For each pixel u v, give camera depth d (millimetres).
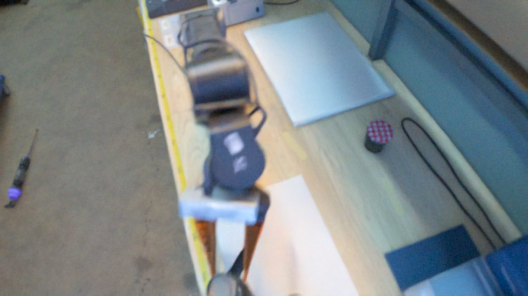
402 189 802
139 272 1500
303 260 705
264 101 991
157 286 1461
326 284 674
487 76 677
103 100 2181
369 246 721
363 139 897
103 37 2620
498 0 244
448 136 902
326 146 886
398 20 956
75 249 1565
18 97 2238
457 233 723
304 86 1007
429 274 672
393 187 807
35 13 2946
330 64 1065
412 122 928
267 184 821
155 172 1830
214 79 340
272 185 817
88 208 1702
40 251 1554
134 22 2729
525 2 221
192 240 739
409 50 953
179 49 1152
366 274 684
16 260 1521
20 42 2663
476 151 810
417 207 772
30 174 1836
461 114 826
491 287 546
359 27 1185
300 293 665
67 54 2510
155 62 1113
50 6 3003
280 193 803
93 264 1520
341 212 771
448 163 837
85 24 2757
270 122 941
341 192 802
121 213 1683
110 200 1729
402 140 891
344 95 980
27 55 2539
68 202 1724
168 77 1066
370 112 954
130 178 1810
